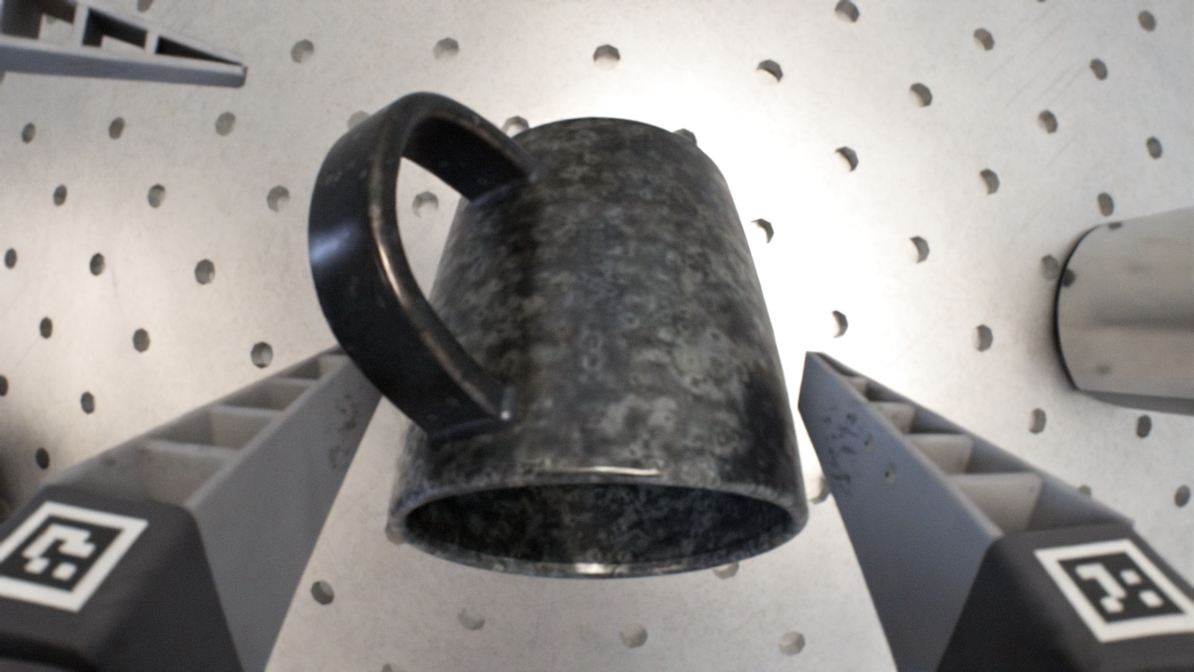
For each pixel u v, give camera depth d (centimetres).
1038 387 30.0
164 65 10.9
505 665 31.1
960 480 8.2
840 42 30.6
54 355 32.5
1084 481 29.8
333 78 31.7
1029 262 30.0
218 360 31.9
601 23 31.1
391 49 31.6
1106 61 29.8
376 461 31.5
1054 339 29.9
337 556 31.6
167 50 11.7
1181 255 20.9
